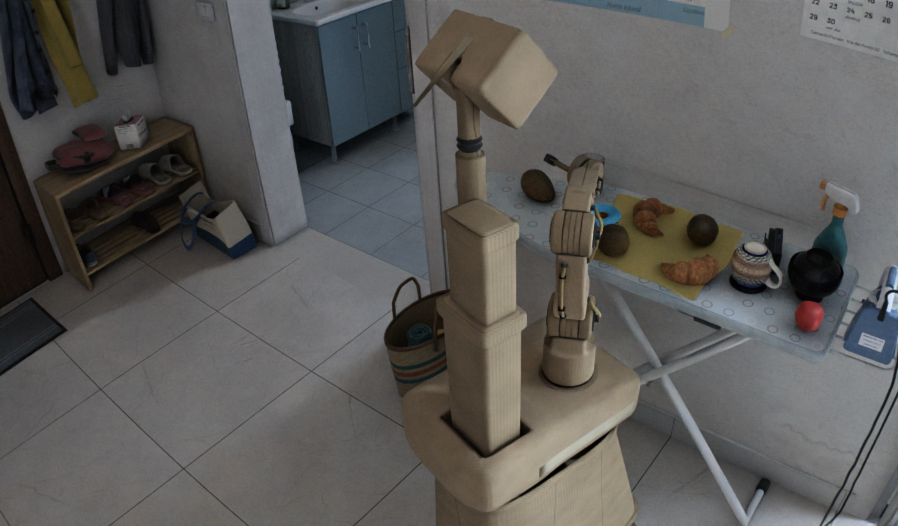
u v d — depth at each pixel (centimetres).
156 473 218.6
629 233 166.9
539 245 164.9
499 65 104.6
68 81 268.3
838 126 142.5
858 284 157.0
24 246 297.4
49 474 216.7
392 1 375.9
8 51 248.0
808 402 182.7
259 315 286.0
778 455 198.6
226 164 321.2
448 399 140.5
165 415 240.6
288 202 325.2
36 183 287.3
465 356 121.1
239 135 301.3
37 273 307.3
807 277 137.1
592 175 129.9
